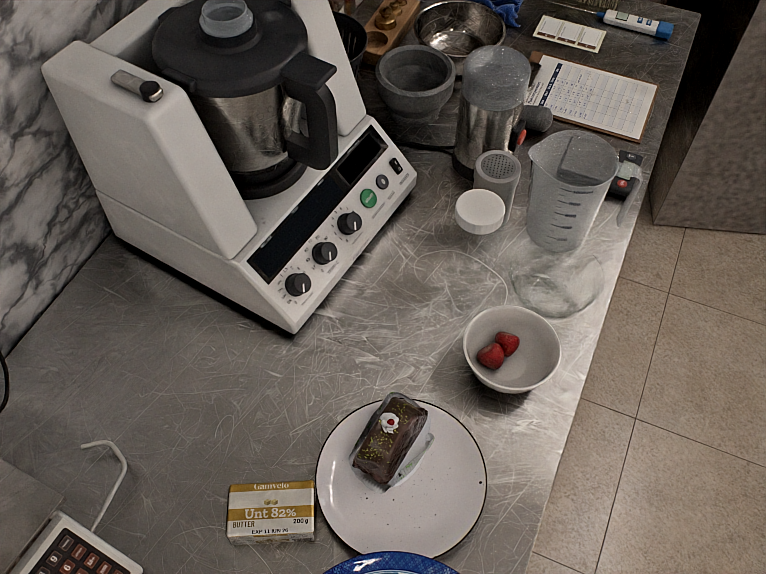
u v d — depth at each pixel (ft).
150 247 3.421
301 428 3.051
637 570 5.381
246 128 2.921
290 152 3.159
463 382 3.178
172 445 3.004
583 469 5.820
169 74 2.723
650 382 6.266
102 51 2.799
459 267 3.533
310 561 2.745
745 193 6.762
